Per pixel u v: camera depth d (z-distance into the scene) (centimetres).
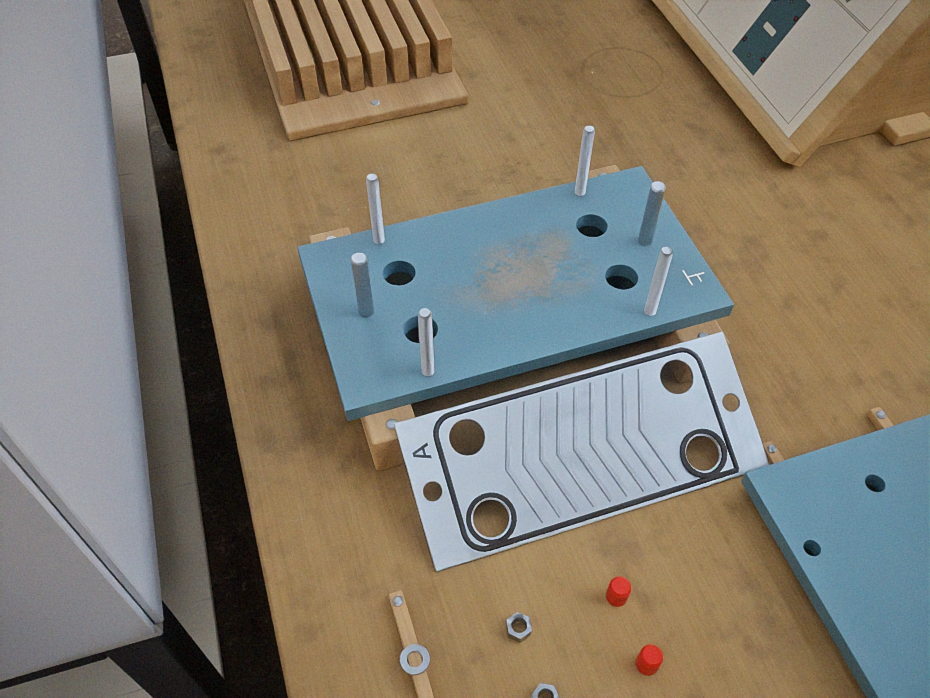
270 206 68.2
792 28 70.9
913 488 51.5
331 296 56.6
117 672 102.1
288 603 49.2
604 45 80.9
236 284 63.4
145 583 54.3
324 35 74.2
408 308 56.0
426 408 57.0
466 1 85.2
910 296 62.9
